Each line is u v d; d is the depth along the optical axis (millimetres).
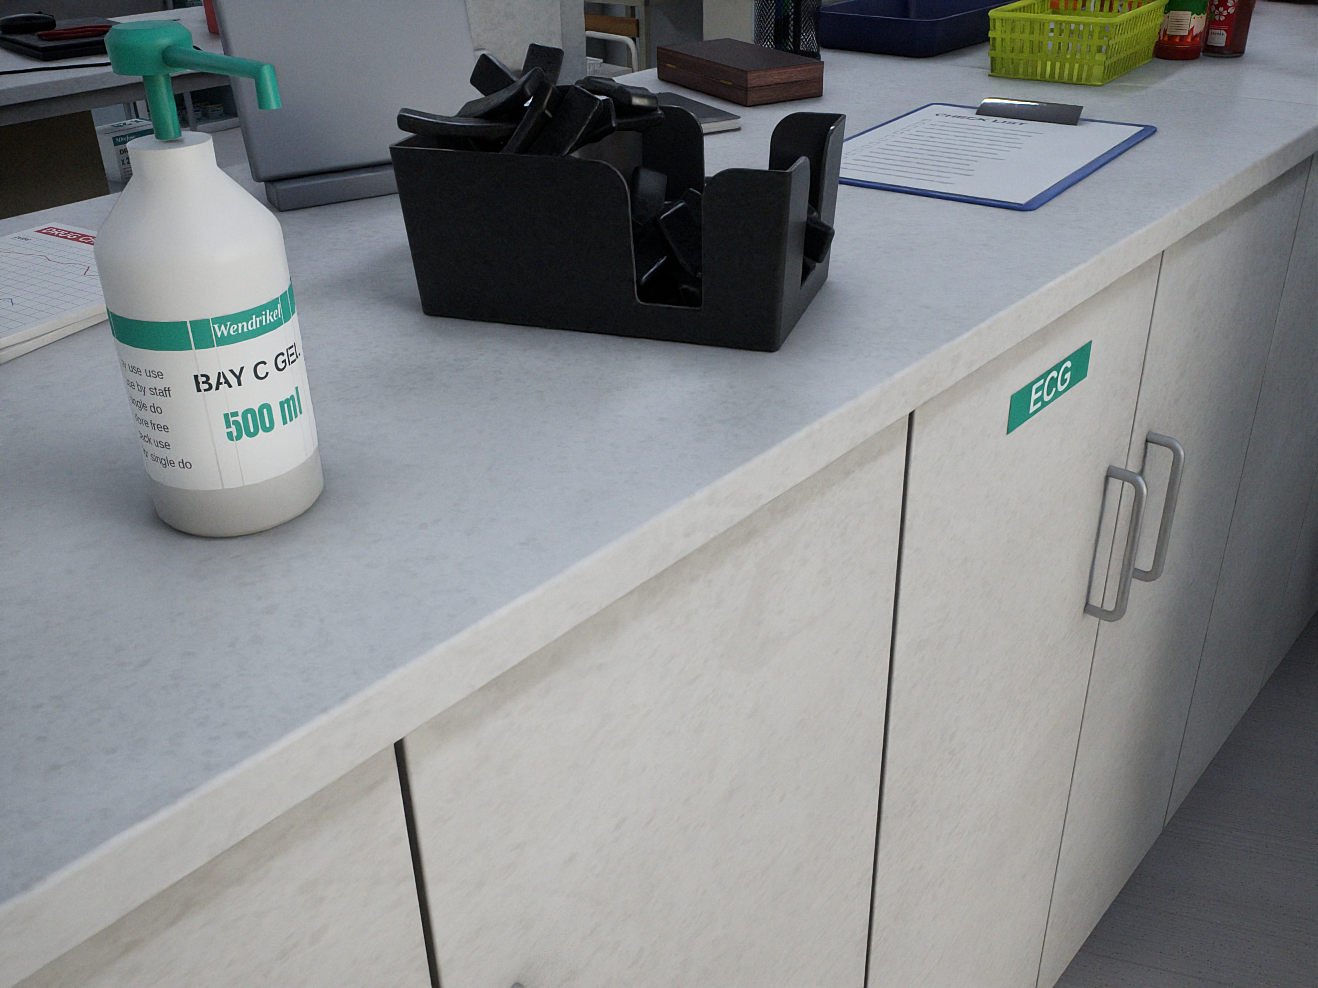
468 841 549
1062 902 1393
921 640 868
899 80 1411
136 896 396
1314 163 1282
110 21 2857
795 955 863
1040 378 891
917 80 1408
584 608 529
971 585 908
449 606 493
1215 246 1111
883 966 1006
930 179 1019
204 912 445
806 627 732
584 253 721
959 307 772
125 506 571
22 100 2343
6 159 2737
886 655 830
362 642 473
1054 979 1473
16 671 462
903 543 801
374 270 861
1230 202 1041
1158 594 1316
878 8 1713
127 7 4189
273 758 422
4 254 872
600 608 538
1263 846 1800
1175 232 959
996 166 1051
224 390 512
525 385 682
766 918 809
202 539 544
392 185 1029
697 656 649
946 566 863
